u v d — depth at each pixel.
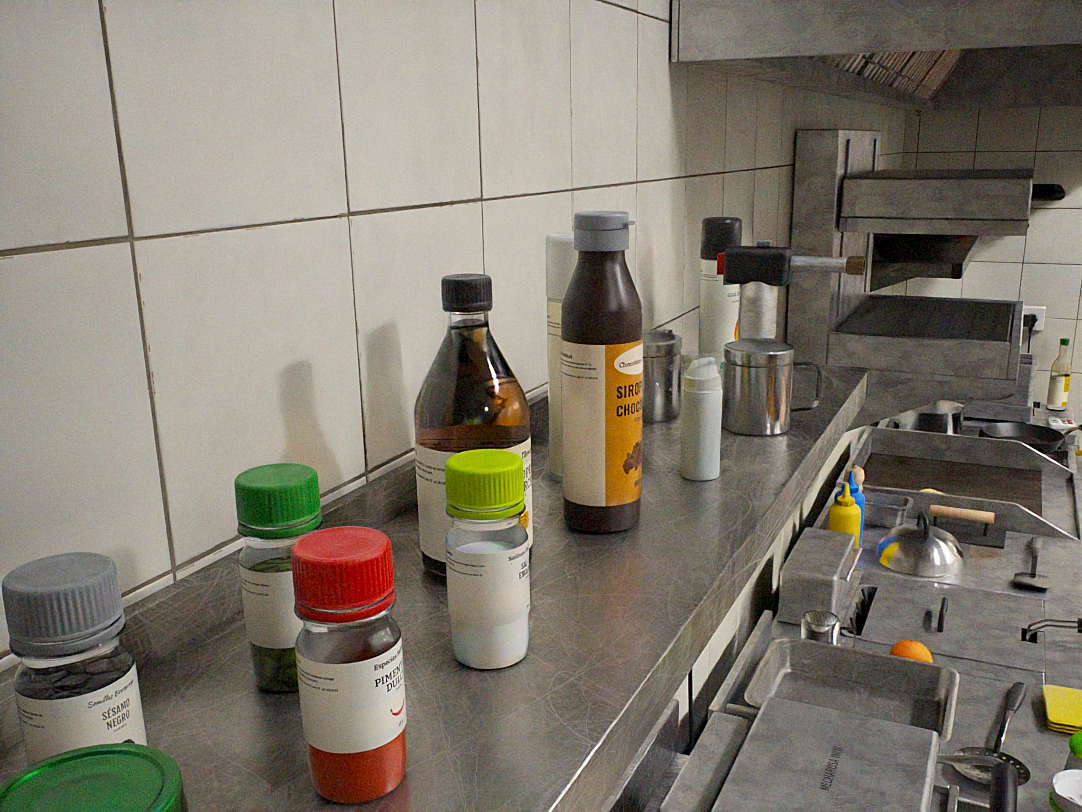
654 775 1.517
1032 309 3.670
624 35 1.165
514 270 0.973
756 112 1.746
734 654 2.023
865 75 2.258
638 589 0.664
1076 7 1.107
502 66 0.910
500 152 0.923
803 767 1.258
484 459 0.553
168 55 0.562
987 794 1.517
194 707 0.530
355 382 0.755
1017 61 3.509
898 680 1.793
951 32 1.164
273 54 0.638
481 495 0.535
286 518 0.518
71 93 0.508
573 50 1.043
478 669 0.565
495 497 0.537
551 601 0.648
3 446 0.494
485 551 0.577
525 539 0.575
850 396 1.163
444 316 0.862
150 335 0.570
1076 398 3.721
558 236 0.820
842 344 2.097
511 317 0.977
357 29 0.713
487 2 0.875
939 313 2.332
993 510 2.541
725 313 1.267
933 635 1.997
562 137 1.040
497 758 0.483
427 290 0.833
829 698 1.780
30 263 0.497
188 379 0.600
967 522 2.575
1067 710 1.695
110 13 0.524
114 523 0.561
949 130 3.669
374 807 0.448
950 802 1.318
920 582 2.245
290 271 0.674
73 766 0.327
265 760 0.484
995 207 1.915
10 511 0.501
